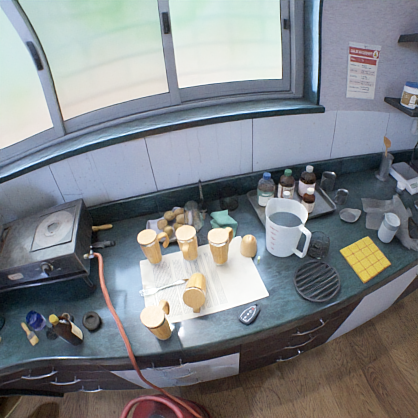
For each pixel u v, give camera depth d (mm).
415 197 1144
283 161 1197
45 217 892
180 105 1064
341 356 1273
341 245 968
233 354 928
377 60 890
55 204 1035
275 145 1128
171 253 1011
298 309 787
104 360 697
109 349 705
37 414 1073
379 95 1039
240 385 1237
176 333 757
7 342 682
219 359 939
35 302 824
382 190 1208
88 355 678
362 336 1343
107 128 979
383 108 1100
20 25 628
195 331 761
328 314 905
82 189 1030
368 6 735
